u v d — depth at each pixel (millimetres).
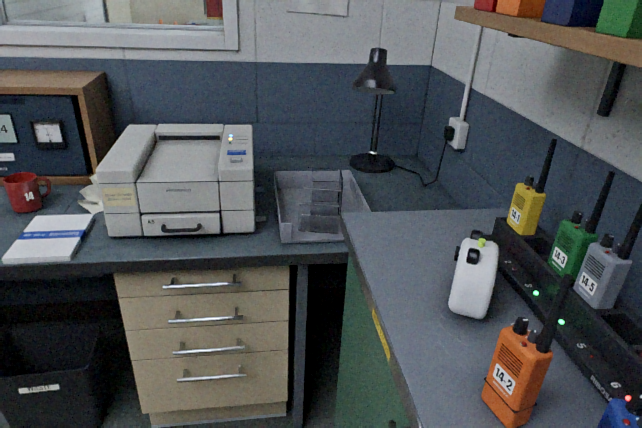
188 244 1196
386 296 818
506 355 565
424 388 641
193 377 1347
